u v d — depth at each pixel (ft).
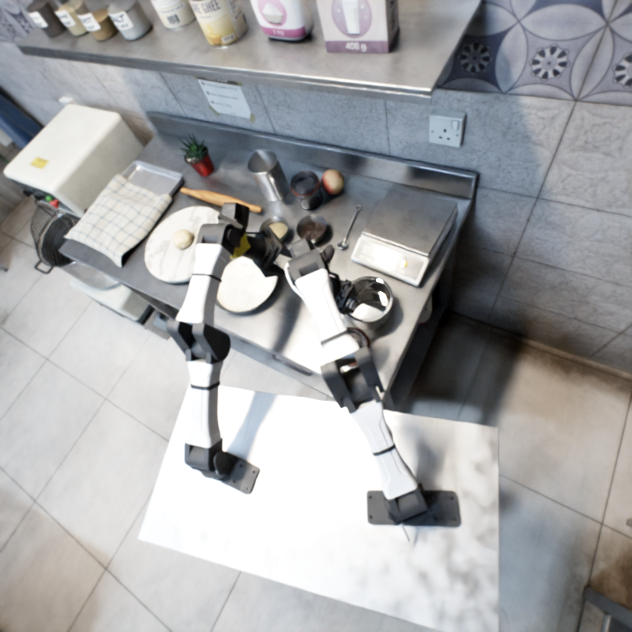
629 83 2.369
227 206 2.926
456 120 3.053
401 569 2.576
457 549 2.553
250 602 5.105
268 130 4.450
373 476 2.871
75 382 7.412
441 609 2.434
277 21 2.440
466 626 2.369
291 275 2.425
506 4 2.318
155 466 6.269
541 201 3.470
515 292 4.919
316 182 3.874
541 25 2.326
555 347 5.621
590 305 4.426
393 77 2.153
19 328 8.427
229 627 5.035
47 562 5.981
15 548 6.204
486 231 4.172
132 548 5.774
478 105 2.961
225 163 4.811
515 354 5.724
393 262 3.446
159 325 7.552
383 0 2.018
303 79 2.383
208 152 4.991
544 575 4.526
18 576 5.990
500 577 4.613
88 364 7.534
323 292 2.272
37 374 7.724
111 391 7.124
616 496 4.697
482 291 5.277
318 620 4.845
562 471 4.940
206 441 2.745
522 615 4.415
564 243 3.781
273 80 2.508
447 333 6.113
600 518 4.639
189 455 2.791
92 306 8.207
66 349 7.839
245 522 2.938
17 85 6.667
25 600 5.802
